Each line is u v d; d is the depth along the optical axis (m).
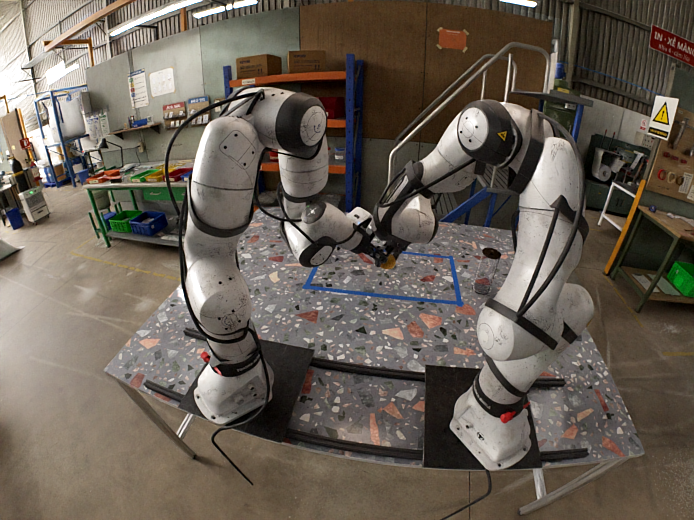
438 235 1.446
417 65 1.901
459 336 0.865
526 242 0.387
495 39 1.640
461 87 1.327
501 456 0.475
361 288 1.084
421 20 1.703
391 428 0.615
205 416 0.595
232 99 0.420
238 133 0.396
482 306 0.982
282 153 0.525
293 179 0.595
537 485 0.804
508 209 2.323
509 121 0.357
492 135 0.369
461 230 1.499
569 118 3.287
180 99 2.412
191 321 0.912
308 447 0.574
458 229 1.509
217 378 0.594
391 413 0.651
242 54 2.093
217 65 2.177
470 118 0.390
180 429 1.039
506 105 0.376
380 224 0.734
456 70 1.850
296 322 0.930
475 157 0.420
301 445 0.578
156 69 2.267
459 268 1.192
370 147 2.341
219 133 0.386
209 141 0.390
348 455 0.558
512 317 0.364
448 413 0.614
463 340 0.849
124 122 2.661
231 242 0.526
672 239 1.915
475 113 0.381
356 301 1.021
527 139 0.361
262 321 0.930
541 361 0.432
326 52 1.984
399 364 0.784
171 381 0.698
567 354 0.753
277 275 1.152
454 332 0.881
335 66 2.034
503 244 1.374
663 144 1.544
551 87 1.636
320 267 1.202
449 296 1.036
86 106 2.555
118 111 2.596
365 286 1.094
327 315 0.961
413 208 0.773
